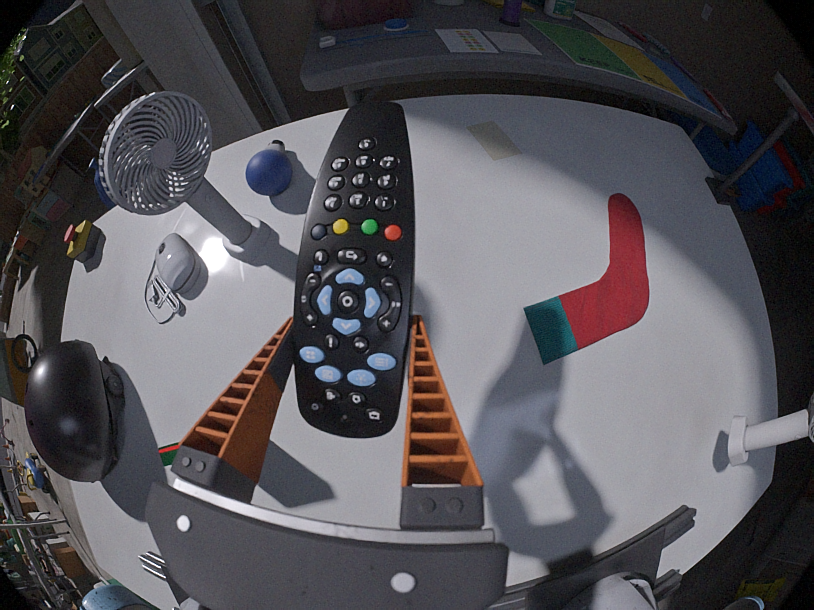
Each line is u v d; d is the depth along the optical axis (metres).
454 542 0.067
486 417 0.256
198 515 0.060
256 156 0.283
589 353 0.263
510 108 0.359
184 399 0.276
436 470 0.087
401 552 0.057
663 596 0.132
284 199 0.335
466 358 0.272
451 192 0.320
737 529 0.533
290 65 0.839
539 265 0.291
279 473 0.252
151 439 0.264
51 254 1.493
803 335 0.748
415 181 0.327
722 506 0.175
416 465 0.084
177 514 0.059
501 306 0.282
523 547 0.216
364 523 0.235
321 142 0.358
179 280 0.293
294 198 0.334
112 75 0.827
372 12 0.437
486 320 0.280
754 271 0.264
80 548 0.675
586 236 0.297
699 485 0.199
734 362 0.235
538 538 0.217
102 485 0.241
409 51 0.421
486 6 0.513
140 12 0.200
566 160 0.328
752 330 0.240
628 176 0.319
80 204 1.590
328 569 0.053
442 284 0.292
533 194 0.315
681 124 0.732
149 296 0.308
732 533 0.539
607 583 0.152
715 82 0.600
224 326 0.296
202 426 0.094
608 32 0.489
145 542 0.219
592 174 0.321
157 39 0.322
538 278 0.287
